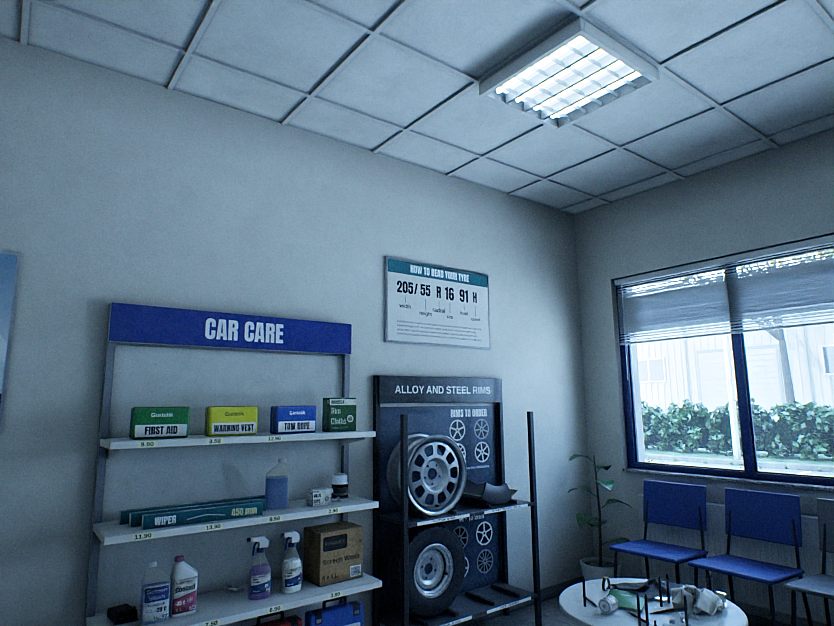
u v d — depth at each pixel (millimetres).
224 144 2844
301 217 3057
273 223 2950
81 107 2459
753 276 3471
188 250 2660
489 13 2213
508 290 3992
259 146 2962
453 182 3808
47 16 2194
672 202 3922
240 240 2825
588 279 4439
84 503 2260
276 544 2695
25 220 2272
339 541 2618
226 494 2585
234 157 2867
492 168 3687
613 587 2449
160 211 2606
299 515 2447
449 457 3244
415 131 3173
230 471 2611
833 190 3137
